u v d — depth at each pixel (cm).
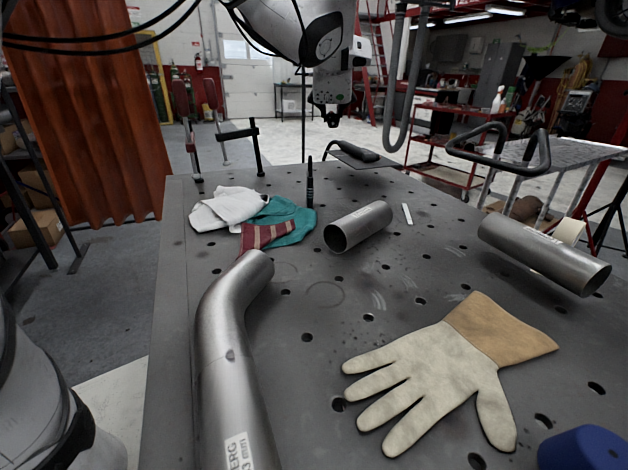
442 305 46.7
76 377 126.3
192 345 38.7
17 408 25.4
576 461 23.0
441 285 51.1
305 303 46.2
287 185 92.0
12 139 226.6
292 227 65.5
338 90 72.1
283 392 33.5
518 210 254.9
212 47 661.7
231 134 87.8
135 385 50.0
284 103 716.6
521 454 28.7
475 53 723.9
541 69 548.7
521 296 49.1
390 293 48.9
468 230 69.2
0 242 193.5
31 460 27.8
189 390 33.4
